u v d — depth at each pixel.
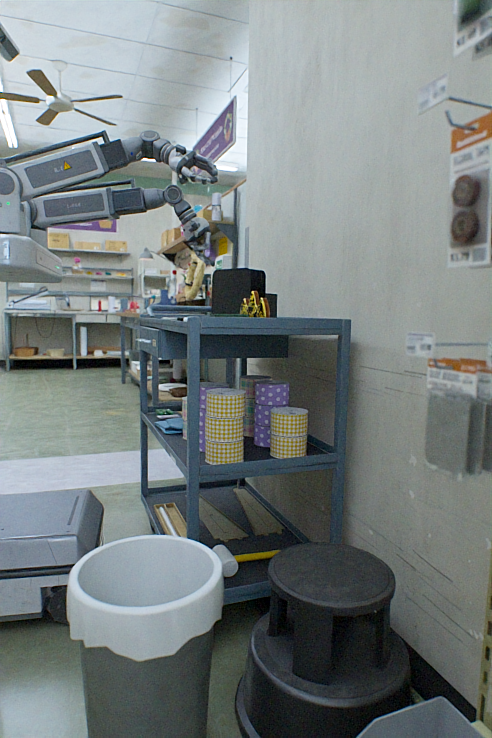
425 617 1.165
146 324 1.830
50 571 1.383
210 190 8.780
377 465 1.333
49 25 3.924
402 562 1.242
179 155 1.453
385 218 1.275
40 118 4.963
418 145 1.150
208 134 5.079
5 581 1.361
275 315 1.671
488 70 0.956
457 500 1.062
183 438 1.624
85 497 1.727
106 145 1.416
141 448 2.022
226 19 3.814
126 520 2.162
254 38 2.082
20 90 5.120
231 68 4.597
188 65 4.554
